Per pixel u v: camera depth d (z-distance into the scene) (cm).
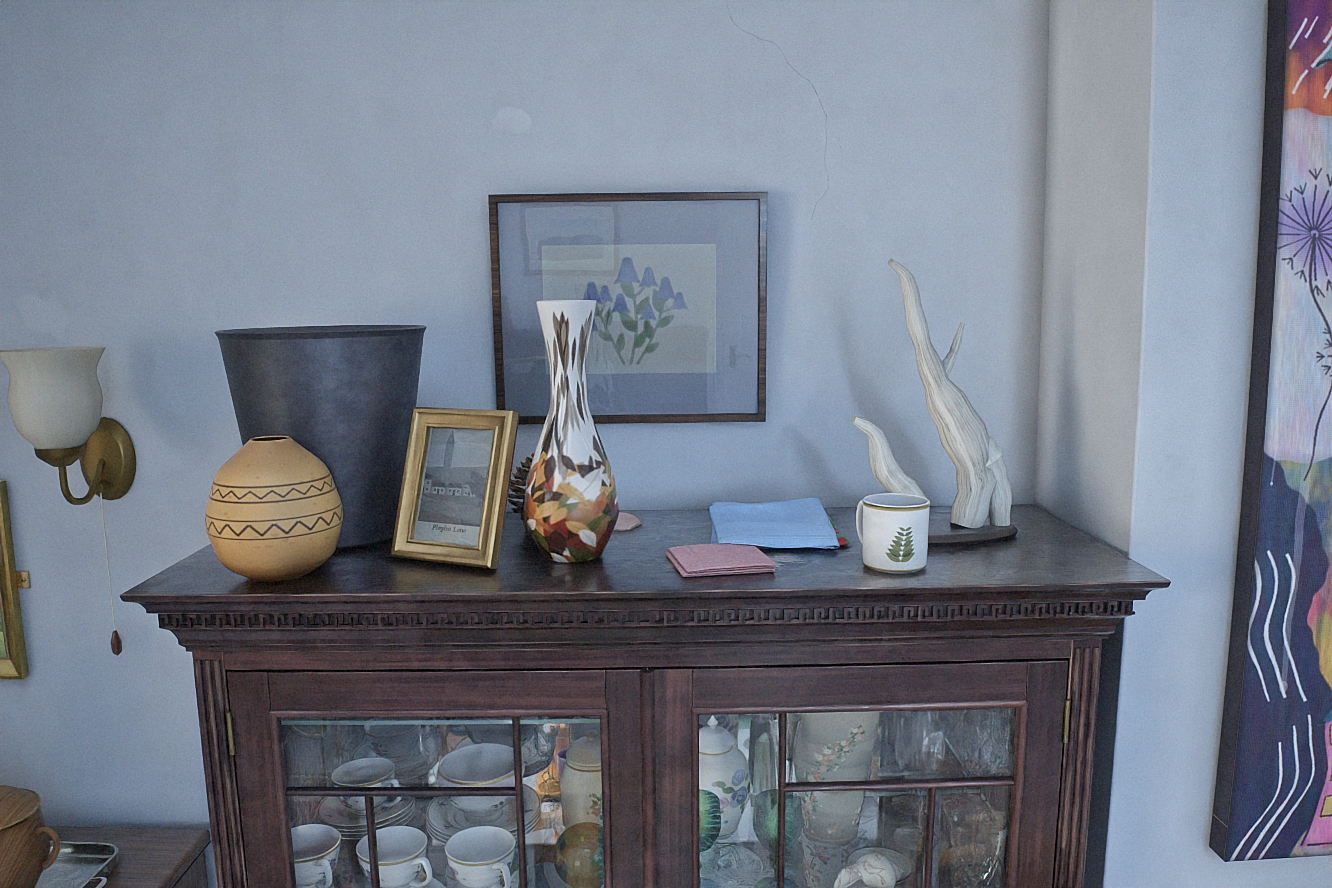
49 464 127.4
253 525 100.0
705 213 134.6
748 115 134.8
